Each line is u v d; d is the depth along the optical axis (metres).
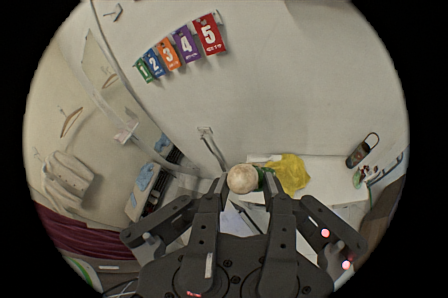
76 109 0.552
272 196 0.070
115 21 0.150
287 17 0.120
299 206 0.053
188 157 1.014
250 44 0.218
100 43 0.220
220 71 0.313
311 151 0.459
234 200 1.190
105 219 0.748
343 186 0.289
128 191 1.184
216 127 0.548
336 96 0.212
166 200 1.454
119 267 0.163
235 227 0.395
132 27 0.193
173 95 0.450
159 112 0.580
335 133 0.313
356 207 0.436
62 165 0.349
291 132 0.417
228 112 0.448
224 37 0.220
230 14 0.160
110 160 0.995
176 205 0.066
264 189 0.094
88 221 0.491
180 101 0.470
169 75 0.366
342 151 0.359
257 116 0.417
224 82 0.343
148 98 0.505
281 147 0.517
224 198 0.088
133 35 0.222
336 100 0.221
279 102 0.334
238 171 0.085
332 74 0.173
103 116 0.894
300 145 0.457
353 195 0.227
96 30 0.148
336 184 0.318
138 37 0.232
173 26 0.205
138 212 0.979
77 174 0.500
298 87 0.263
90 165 0.737
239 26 0.184
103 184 0.862
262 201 0.445
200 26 0.181
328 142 0.366
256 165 0.147
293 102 0.311
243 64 0.273
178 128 0.658
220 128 0.546
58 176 0.286
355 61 0.093
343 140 0.312
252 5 0.125
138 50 0.280
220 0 0.129
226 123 0.505
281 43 0.185
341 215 0.520
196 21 0.154
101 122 0.878
